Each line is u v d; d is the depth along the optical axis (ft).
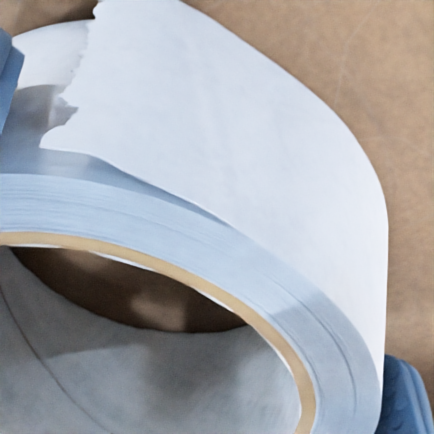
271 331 0.435
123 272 0.656
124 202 0.385
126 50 0.418
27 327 0.650
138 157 0.375
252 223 0.394
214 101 0.429
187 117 0.407
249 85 0.459
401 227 0.570
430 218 0.559
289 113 0.469
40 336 0.655
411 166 0.530
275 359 0.610
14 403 0.608
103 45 0.417
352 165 0.496
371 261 0.476
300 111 0.477
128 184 0.382
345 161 0.490
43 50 0.471
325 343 0.435
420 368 0.681
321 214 0.439
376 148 0.525
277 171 0.431
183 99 0.414
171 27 0.444
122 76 0.404
